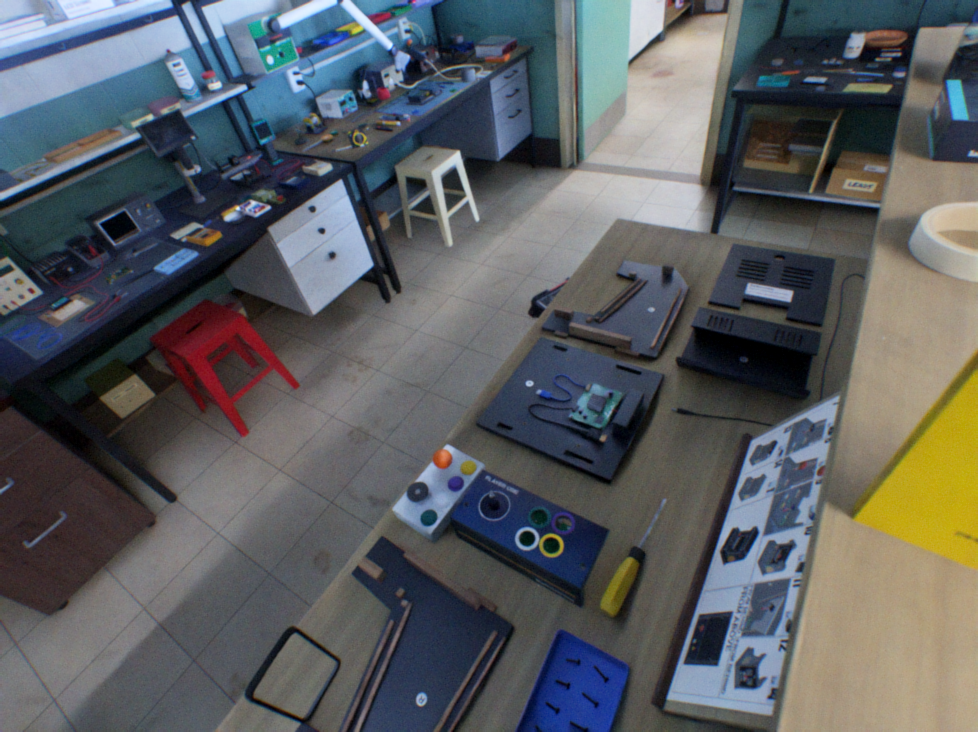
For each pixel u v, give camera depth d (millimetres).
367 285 2780
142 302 1583
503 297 2515
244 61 2234
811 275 1095
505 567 753
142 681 1477
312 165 2090
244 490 1913
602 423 878
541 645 671
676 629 641
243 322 1977
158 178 2143
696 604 655
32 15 1522
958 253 406
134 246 1856
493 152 3080
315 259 2136
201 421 2217
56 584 1598
